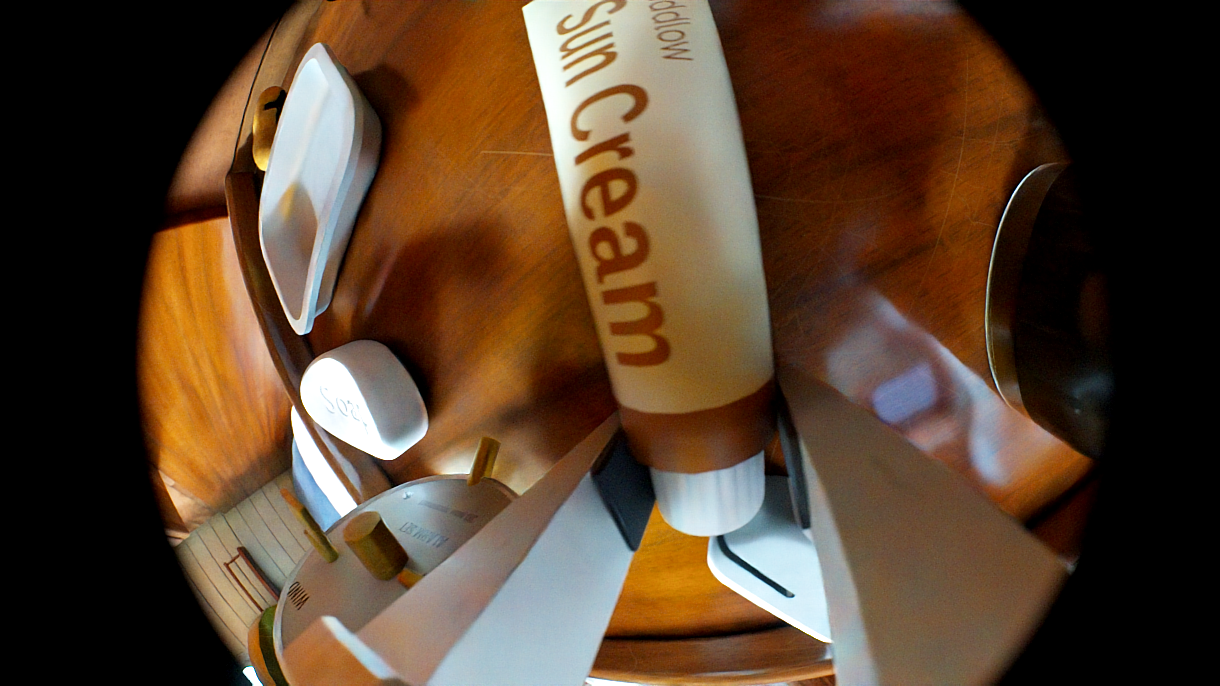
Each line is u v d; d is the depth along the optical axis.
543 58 0.057
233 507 0.554
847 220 0.062
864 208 0.059
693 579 0.122
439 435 0.135
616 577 0.057
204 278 0.138
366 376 0.099
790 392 0.059
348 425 0.119
